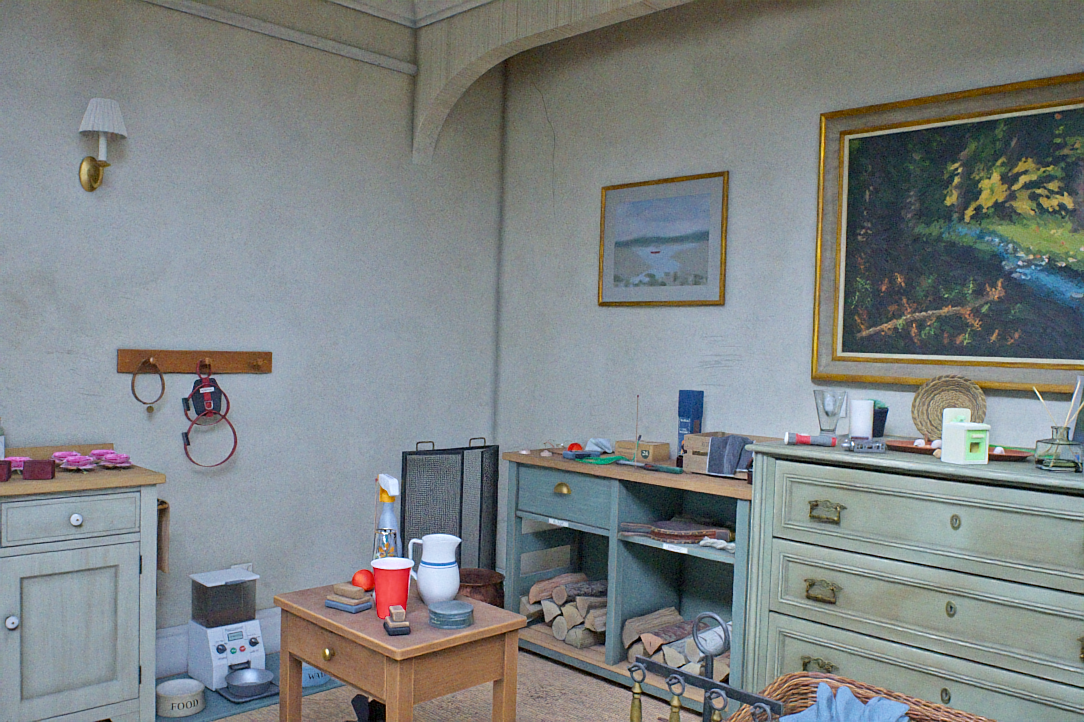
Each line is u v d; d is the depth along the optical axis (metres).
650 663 1.740
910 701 2.136
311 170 3.602
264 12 3.428
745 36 3.374
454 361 4.157
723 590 3.393
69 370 2.995
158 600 3.237
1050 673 1.995
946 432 2.216
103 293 3.062
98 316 3.054
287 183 3.530
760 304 3.329
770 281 3.300
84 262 3.014
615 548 3.242
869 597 2.301
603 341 3.865
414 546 4.040
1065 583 1.976
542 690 3.248
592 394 3.908
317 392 3.664
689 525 3.186
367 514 3.857
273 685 3.168
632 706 1.729
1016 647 2.048
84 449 3.005
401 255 3.926
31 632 2.532
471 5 3.649
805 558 2.420
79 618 2.623
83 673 2.635
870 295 3.011
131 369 3.122
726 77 3.433
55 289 2.954
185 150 3.240
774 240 3.289
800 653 2.437
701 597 3.463
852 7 3.073
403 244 3.931
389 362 3.905
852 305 3.056
